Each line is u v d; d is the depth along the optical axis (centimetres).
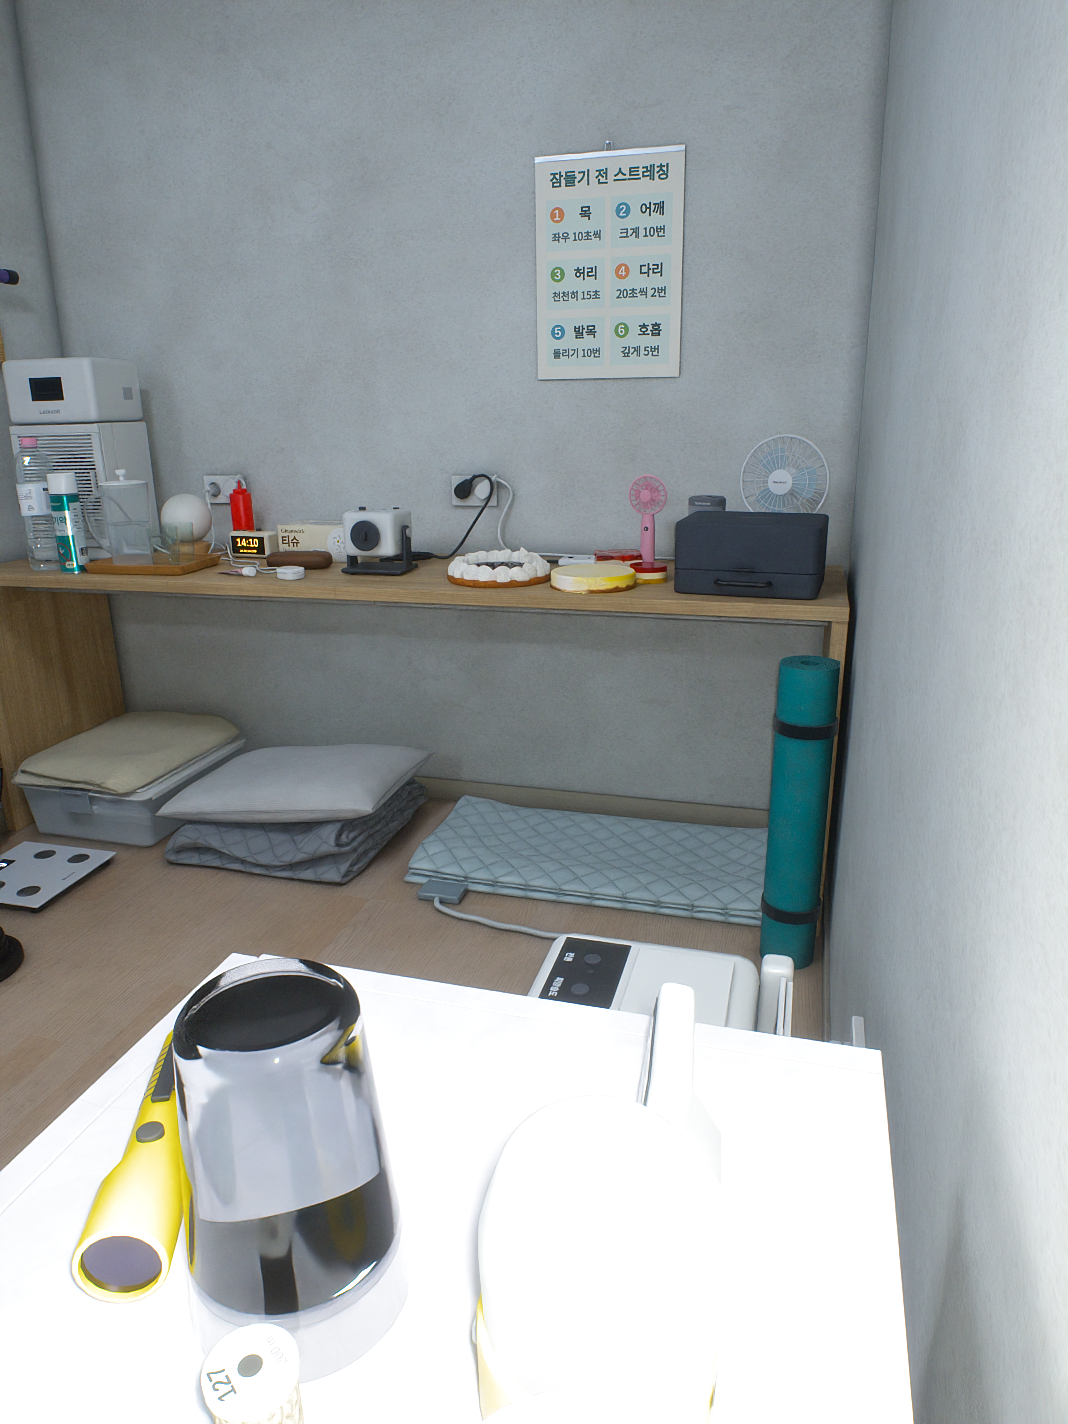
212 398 250.6
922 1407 50.8
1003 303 52.8
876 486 145.8
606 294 214.9
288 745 277.8
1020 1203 35.8
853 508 214.9
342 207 225.8
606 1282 24.3
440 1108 43.2
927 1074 59.3
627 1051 46.9
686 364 215.4
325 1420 29.5
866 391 193.7
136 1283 33.5
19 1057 161.3
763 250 203.8
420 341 230.6
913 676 82.7
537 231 214.8
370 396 238.4
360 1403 30.1
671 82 198.6
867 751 126.6
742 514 194.4
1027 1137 35.7
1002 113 56.3
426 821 253.4
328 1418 29.6
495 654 250.6
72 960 190.4
